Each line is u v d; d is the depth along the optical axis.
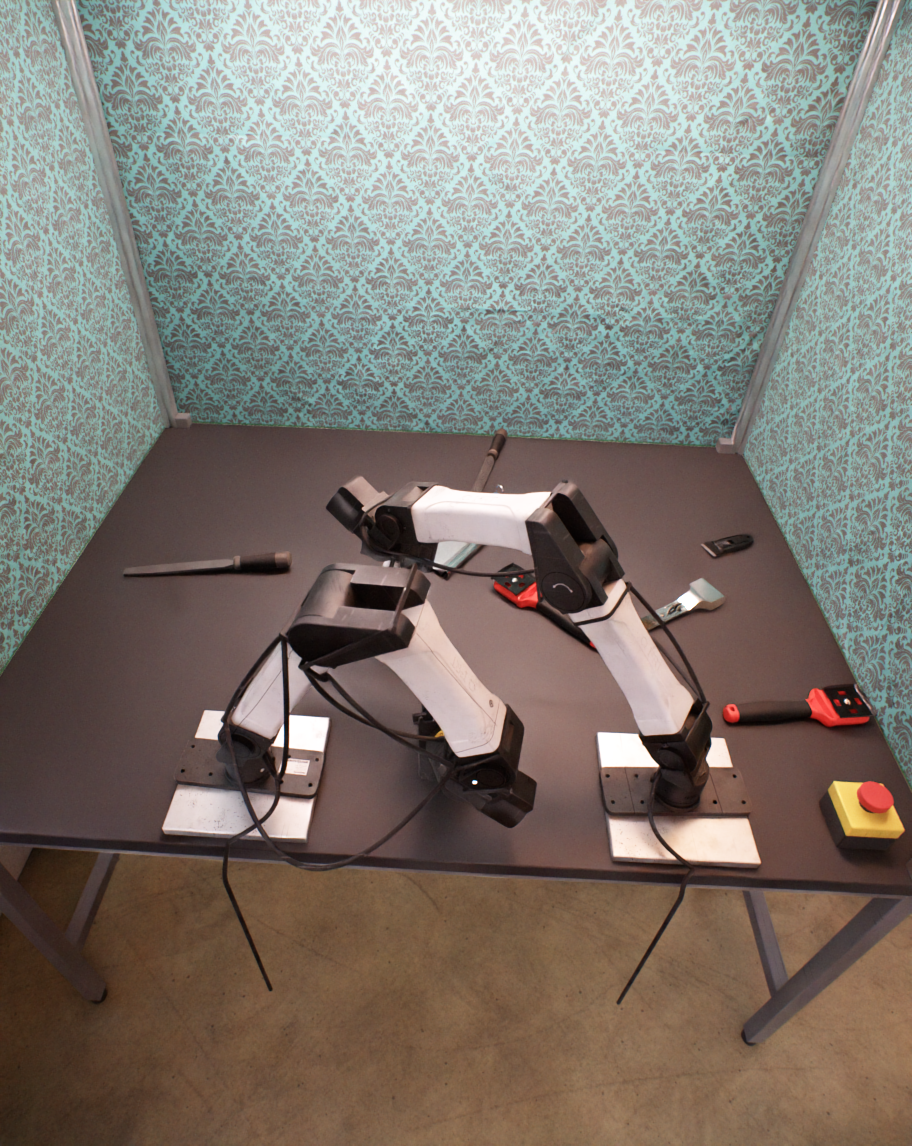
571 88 1.204
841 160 1.230
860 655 1.123
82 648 1.144
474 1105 1.299
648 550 1.367
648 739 0.873
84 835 0.904
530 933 1.533
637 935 1.534
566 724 1.055
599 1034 1.390
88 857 1.635
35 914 1.154
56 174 1.176
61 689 1.080
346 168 1.305
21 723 1.031
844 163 1.232
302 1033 1.379
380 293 1.460
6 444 1.085
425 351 1.541
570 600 0.798
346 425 1.675
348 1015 1.405
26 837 0.909
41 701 1.062
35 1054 1.341
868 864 0.899
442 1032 1.387
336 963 1.478
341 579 0.709
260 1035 1.375
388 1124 1.274
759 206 1.312
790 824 0.939
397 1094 1.308
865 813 0.894
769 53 1.157
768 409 1.510
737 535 1.393
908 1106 1.312
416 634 0.675
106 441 1.395
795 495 1.370
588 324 1.482
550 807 0.952
